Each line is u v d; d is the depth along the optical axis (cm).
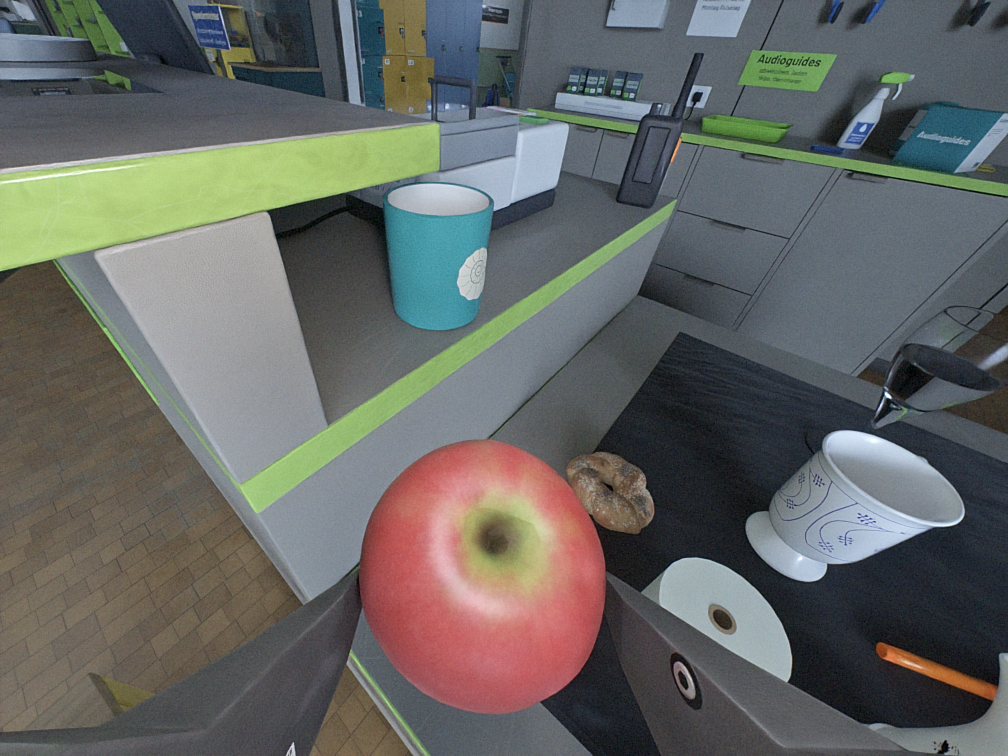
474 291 29.5
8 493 114.8
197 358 14.6
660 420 50.0
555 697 28.0
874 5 132.4
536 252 43.8
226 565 102.7
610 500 37.6
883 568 36.6
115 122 13.9
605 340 63.4
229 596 97.1
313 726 8.1
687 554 36.6
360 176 16.3
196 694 6.2
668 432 48.4
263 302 15.6
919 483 29.8
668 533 38.1
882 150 147.3
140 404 144.3
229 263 13.9
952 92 134.9
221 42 181.0
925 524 25.9
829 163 132.5
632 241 54.7
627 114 175.1
